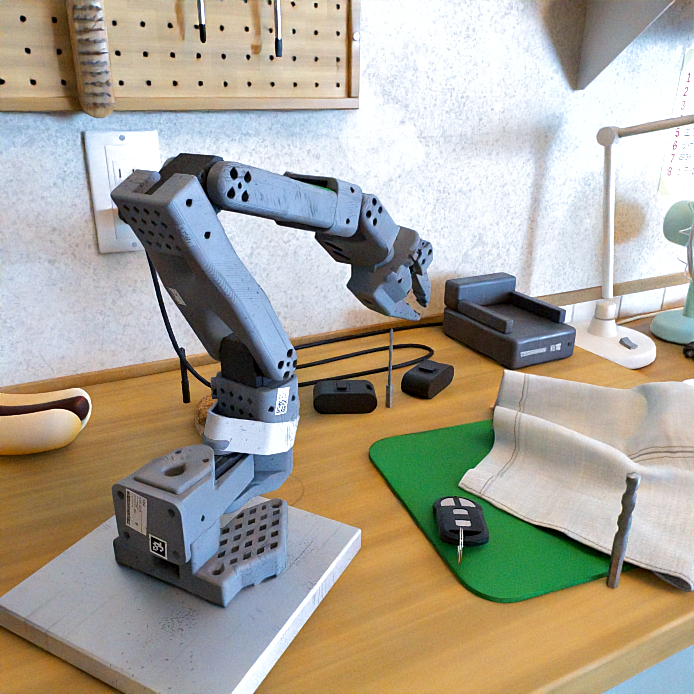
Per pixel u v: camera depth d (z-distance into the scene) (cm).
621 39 78.4
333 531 43.0
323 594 39.2
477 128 80.8
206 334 40.1
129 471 52.9
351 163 74.6
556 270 95.3
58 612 36.2
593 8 81.3
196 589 37.0
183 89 61.7
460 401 65.1
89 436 58.3
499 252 89.2
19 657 35.3
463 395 66.4
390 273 49.3
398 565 42.3
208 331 40.0
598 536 43.1
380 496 49.6
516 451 53.6
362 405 62.3
